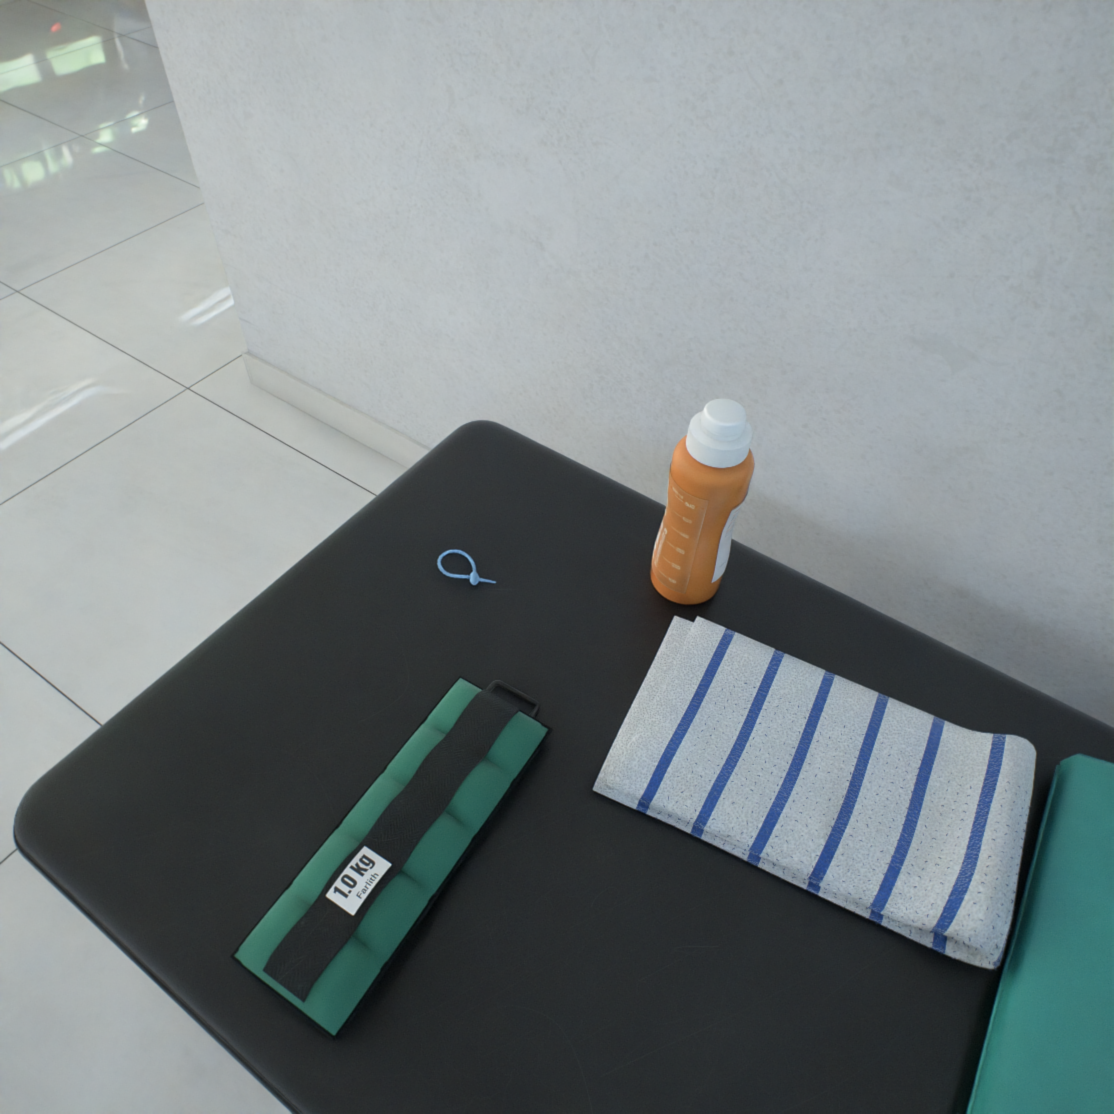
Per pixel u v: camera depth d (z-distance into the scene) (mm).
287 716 746
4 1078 951
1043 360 819
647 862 673
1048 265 764
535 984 612
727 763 709
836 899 653
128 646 1333
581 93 925
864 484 1035
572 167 991
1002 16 671
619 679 783
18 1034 979
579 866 669
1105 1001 575
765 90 811
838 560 1139
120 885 646
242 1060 595
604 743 740
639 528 911
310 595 835
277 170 1303
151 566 1441
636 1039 591
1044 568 964
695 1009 605
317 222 1326
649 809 694
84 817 680
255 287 1547
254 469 1604
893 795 696
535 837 683
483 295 1214
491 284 1190
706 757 711
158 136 2510
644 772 699
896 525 1046
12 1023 986
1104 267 740
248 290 1567
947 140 748
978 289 813
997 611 1040
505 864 668
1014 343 825
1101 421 824
